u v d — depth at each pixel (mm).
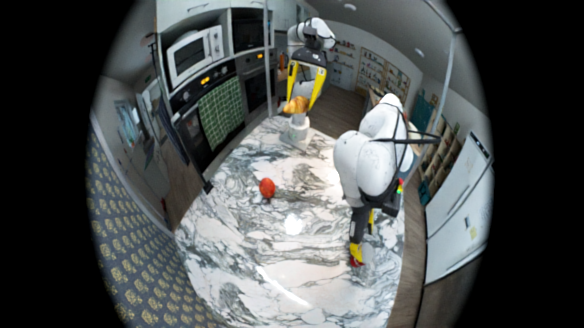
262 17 769
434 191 987
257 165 637
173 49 208
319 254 399
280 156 672
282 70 1558
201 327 114
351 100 3376
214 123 704
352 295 287
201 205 490
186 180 1561
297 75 1676
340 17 1961
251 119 1147
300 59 314
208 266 336
